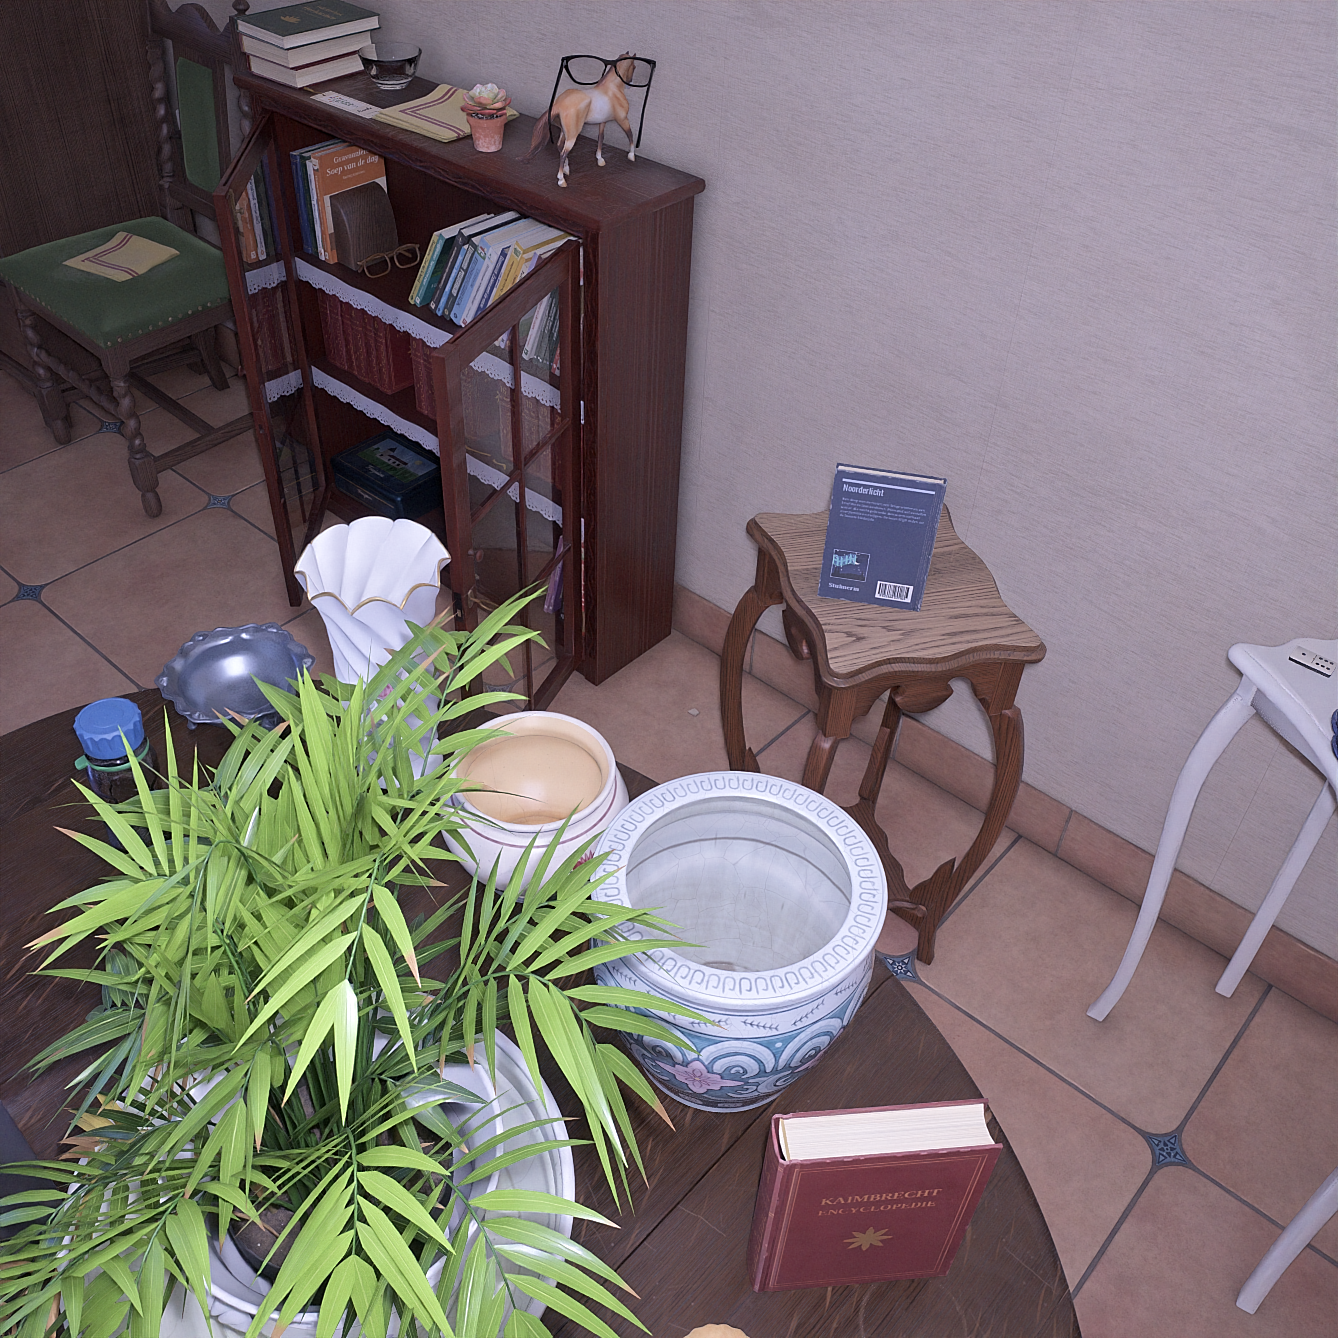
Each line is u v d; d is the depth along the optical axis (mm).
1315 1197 1463
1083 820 2097
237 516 2818
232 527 2787
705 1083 919
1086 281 1653
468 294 2224
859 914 895
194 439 2813
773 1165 789
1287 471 1595
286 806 721
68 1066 1003
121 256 2689
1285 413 1562
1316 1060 1900
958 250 1756
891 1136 793
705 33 1858
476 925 1122
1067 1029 1927
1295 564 1647
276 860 688
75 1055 1010
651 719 2392
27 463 2943
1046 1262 922
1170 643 1832
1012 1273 912
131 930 580
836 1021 899
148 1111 706
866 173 1794
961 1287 903
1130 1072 1875
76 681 2407
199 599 2601
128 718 1092
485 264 2152
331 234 2427
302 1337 767
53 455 2971
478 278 2182
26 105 2638
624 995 644
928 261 1796
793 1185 793
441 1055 607
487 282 2177
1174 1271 1656
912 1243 867
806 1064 922
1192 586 1764
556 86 1857
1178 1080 1868
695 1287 897
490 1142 615
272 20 2197
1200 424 1643
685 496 2380
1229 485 1656
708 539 2395
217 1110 581
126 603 2582
